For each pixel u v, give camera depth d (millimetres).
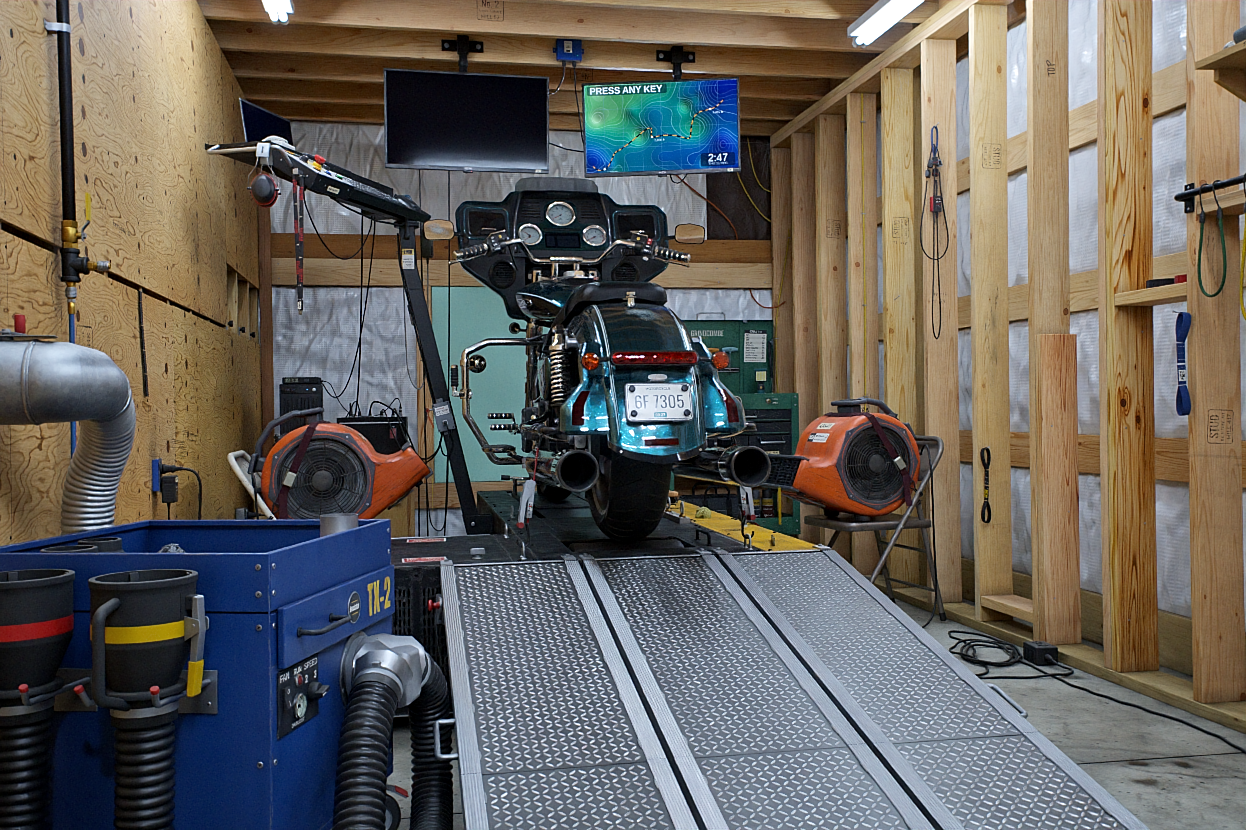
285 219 6287
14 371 1986
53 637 1779
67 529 2309
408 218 4758
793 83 5938
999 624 4326
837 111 5922
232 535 2435
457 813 2502
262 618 1845
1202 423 3189
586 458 3026
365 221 6380
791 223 6750
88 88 2861
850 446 4469
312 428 3911
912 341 5200
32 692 1765
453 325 6415
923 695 2411
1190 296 3205
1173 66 3700
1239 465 3212
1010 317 4680
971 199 4400
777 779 2061
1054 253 3995
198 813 1864
